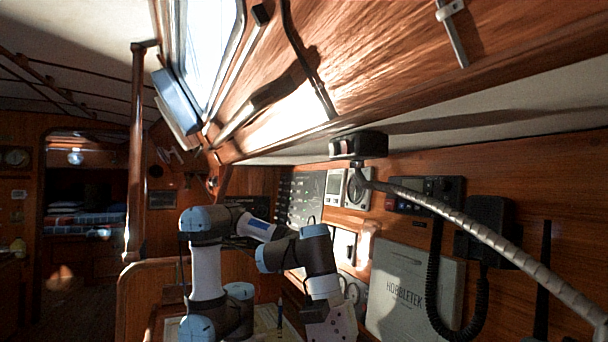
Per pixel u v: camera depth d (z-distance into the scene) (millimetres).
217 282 706
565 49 148
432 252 472
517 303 390
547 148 385
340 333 546
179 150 2608
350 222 787
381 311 580
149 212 3193
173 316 1140
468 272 460
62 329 2717
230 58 538
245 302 792
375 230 685
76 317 2954
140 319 1177
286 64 389
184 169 2827
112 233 3908
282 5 319
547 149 385
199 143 1587
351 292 726
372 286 619
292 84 396
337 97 331
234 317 738
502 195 429
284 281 1411
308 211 1038
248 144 770
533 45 156
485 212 412
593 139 342
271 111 518
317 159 944
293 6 313
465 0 174
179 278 1235
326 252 589
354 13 249
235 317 741
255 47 440
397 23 220
